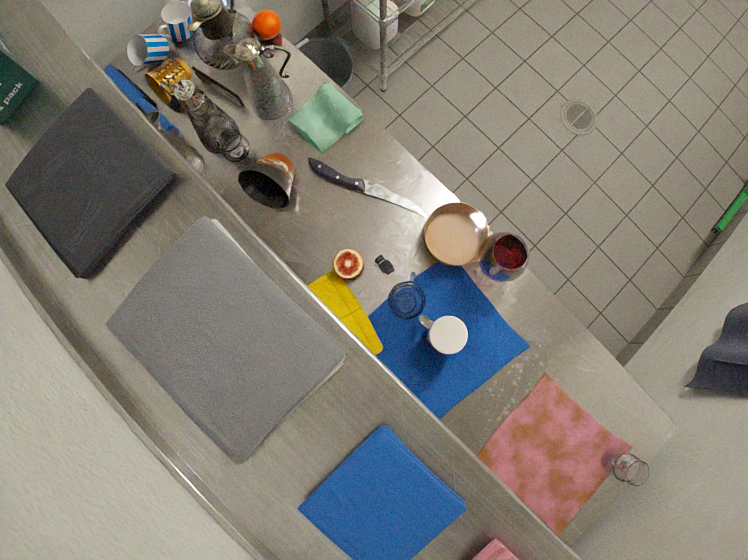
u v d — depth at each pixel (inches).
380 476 25.89
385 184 51.62
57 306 28.07
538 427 49.37
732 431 44.24
